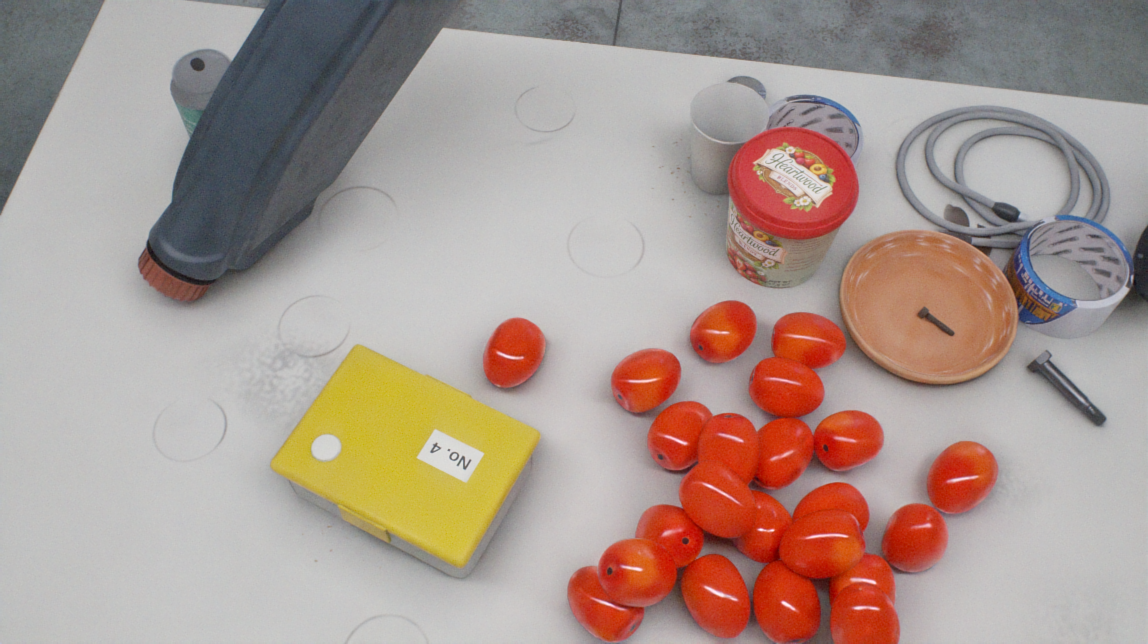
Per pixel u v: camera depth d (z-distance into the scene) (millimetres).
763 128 1041
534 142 1142
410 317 1035
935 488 924
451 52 1203
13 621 886
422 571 913
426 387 924
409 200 1102
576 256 1072
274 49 892
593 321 1036
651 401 956
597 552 924
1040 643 891
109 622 887
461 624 892
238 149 927
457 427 906
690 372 1010
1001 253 1082
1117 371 1018
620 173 1124
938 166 1135
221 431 973
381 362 935
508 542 927
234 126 921
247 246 991
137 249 1068
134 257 1063
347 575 910
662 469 962
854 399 999
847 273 1034
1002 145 1151
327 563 915
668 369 959
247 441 969
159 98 1164
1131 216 1107
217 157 939
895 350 1017
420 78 1183
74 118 1148
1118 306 1054
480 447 898
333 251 1070
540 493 949
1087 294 1060
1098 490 959
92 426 973
